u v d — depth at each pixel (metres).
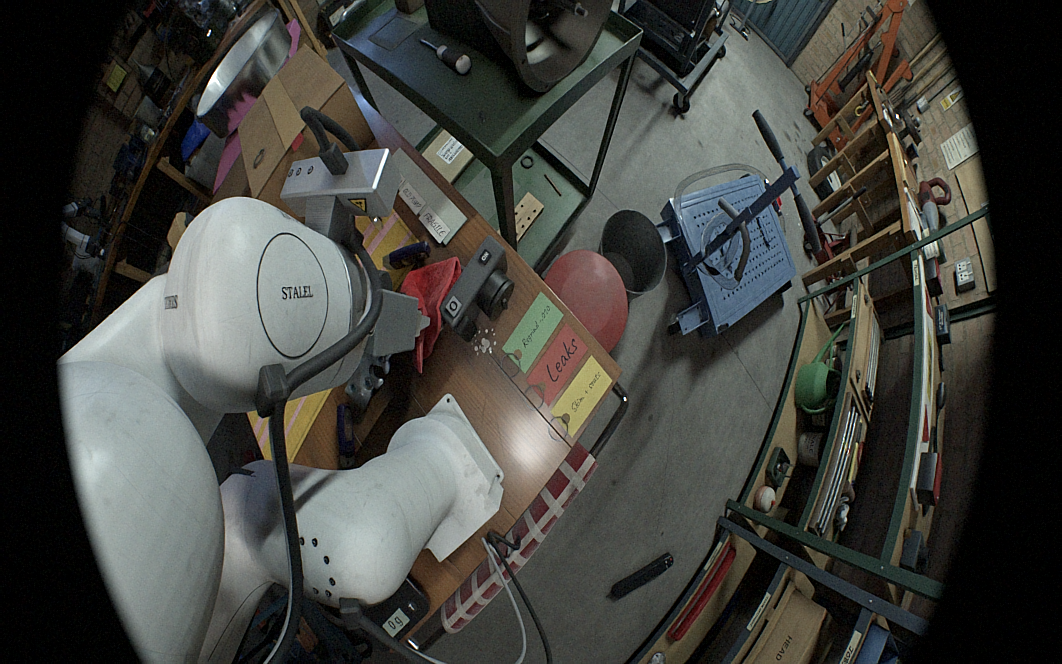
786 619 0.409
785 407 0.980
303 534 0.100
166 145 0.582
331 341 0.112
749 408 1.102
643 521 1.024
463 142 0.439
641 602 0.943
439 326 0.344
